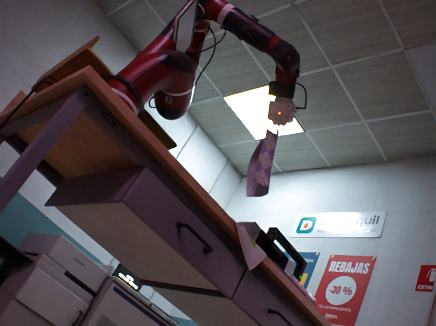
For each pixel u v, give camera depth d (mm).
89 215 1449
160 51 1435
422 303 2907
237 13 1665
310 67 3616
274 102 1798
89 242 3857
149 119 1634
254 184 1744
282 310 1608
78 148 1464
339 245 3722
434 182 3545
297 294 1641
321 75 3628
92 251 3869
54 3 3789
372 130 3841
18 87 3521
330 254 3715
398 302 3028
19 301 2710
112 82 1353
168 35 1514
